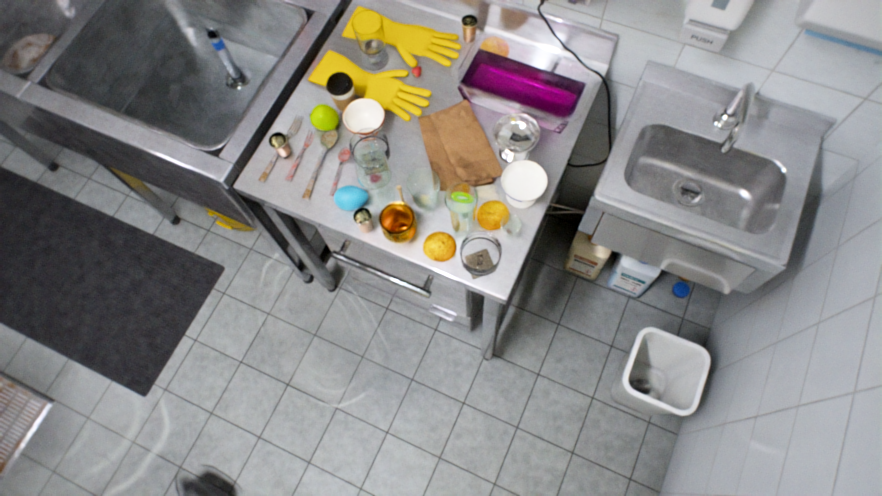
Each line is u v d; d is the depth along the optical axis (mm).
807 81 1333
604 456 2001
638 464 1986
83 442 2108
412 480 2004
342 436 2069
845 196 1465
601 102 1695
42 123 1785
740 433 1509
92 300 2302
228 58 1823
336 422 2088
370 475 2017
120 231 2405
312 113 1455
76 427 2128
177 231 2395
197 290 2294
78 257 2373
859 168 1451
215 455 2068
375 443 2055
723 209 1519
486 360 2139
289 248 1986
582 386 2089
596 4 1396
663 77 1486
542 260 2269
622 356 2120
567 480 1979
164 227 2405
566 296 2212
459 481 1996
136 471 2062
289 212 1445
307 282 2271
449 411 2081
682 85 1483
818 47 1246
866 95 1299
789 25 1230
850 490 979
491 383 2109
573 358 2126
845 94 1320
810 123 1414
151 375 2181
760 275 1397
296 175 1462
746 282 1455
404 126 1498
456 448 2035
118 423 2126
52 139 1926
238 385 2154
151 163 1645
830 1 1008
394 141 1483
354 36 1599
